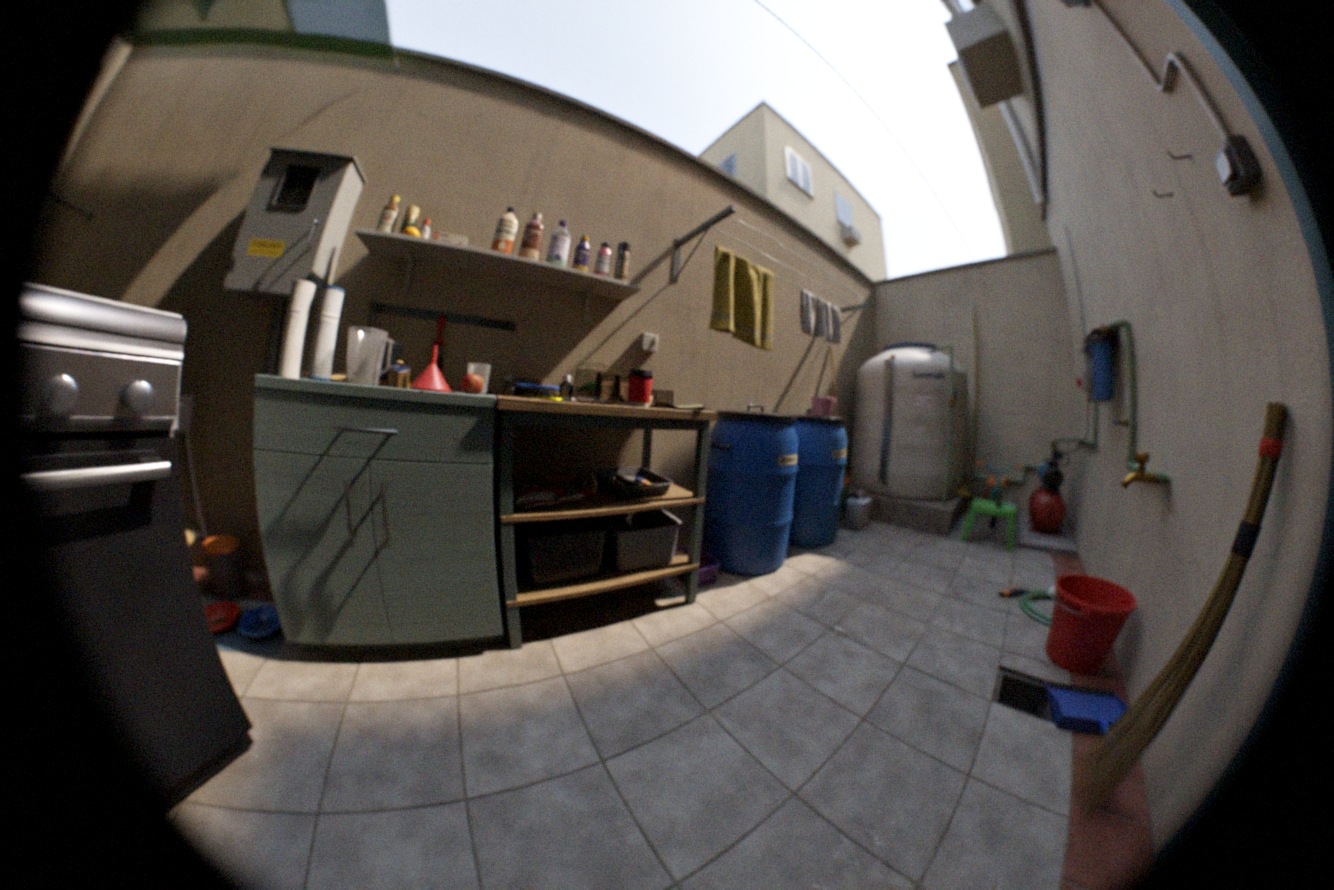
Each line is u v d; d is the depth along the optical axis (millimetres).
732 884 183
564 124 1274
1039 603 779
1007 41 849
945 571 1244
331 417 497
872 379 2352
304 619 388
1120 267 628
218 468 471
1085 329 1225
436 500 645
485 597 694
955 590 1055
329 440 492
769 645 877
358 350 845
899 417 2103
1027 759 246
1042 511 1345
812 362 2443
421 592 594
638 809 327
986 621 790
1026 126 1399
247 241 457
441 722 411
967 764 308
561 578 892
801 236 2413
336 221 689
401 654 558
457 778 297
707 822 306
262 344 603
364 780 199
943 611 926
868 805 295
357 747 254
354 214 785
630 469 1388
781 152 7009
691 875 202
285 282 570
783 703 622
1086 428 1246
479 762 351
